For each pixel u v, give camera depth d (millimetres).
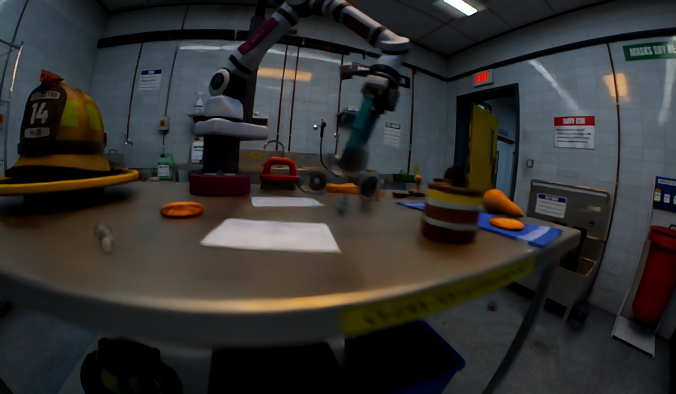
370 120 437
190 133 2145
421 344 704
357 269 197
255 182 1907
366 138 436
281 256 212
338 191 725
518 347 411
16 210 153
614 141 953
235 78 508
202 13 1903
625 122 819
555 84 1457
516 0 1295
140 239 195
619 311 745
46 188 181
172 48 1887
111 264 133
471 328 1165
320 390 572
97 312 92
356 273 189
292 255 217
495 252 241
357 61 2573
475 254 236
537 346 853
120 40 1581
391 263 212
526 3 1266
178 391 439
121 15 1526
